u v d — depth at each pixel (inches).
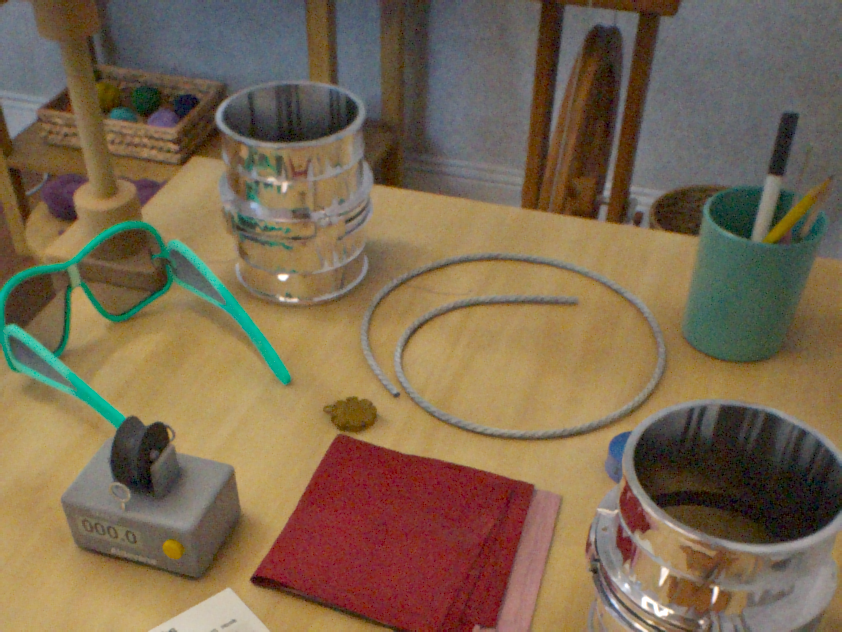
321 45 66.19
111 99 84.69
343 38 82.96
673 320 29.73
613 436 26.45
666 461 20.57
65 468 26.09
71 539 24.44
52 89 95.73
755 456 20.28
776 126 76.42
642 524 18.35
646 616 19.21
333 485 24.88
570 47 77.48
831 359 28.38
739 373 28.05
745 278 26.40
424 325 29.82
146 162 80.63
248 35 85.52
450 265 31.87
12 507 25.20
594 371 28.24
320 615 22.73
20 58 94.53
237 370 28.60
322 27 65.33
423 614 22.23
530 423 26.85
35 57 93.92
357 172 28.71
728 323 27.52
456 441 26.45
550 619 22.52
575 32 76.61
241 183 28.34
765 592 18.04
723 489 21.17
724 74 75.12
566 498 24.99
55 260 31.62
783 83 74.18
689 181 81.57
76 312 30.63
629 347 28.92
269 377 28.36
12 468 26.14
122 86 86.81
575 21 76.06
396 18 76.98
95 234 30.52
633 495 18.19
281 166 27.43
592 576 20.59
